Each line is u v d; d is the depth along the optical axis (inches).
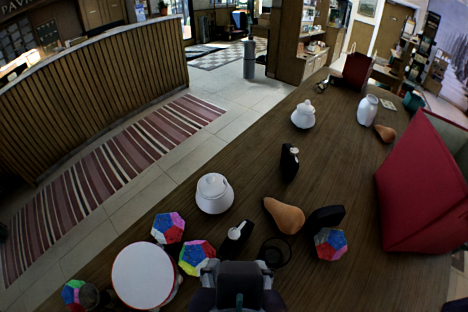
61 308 7.48
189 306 2.70
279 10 79.08
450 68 98.23
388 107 32.38
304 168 21.13
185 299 11.04
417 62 53.71
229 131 72.22
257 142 24.49
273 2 78.25
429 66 117.06
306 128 26.69
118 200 48.38
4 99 27.15
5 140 30.97
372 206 16.67
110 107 67.29
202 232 15.63
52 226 37.40
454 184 6.60
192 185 19.50
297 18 76.75
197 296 2.99
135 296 9.49
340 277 11.83
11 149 33.90
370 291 10.23
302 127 25.60
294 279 12.28
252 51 96.35
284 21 82.11
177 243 14.70
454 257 25.46
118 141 68.04
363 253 13.07
